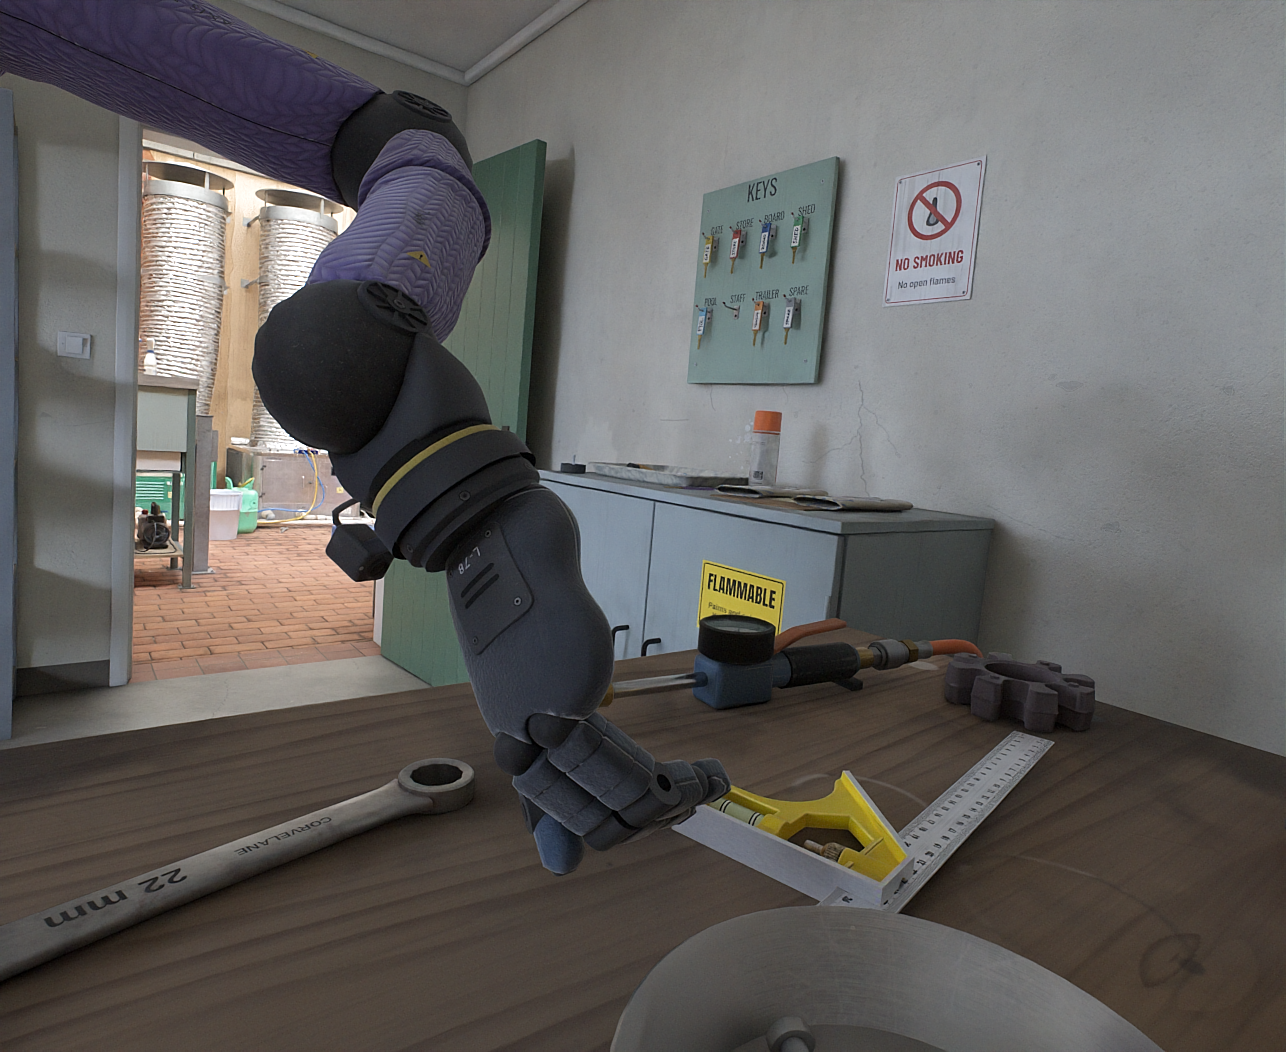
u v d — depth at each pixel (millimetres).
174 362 6675
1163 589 1212
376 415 285
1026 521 1385
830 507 1352
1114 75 1278
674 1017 218
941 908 316
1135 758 497
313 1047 223
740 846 339
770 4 1892
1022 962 235
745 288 1904
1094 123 1301
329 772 393
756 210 1876
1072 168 1328
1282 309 1100
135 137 2583
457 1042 229
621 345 2369
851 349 1693
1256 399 1122
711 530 1378
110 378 2629
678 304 2158
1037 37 1378
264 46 460
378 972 255
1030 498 1380
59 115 2468
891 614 1265
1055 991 227
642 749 264
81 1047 219
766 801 373
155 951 257
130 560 2729
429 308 324
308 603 4108
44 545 2575
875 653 613
